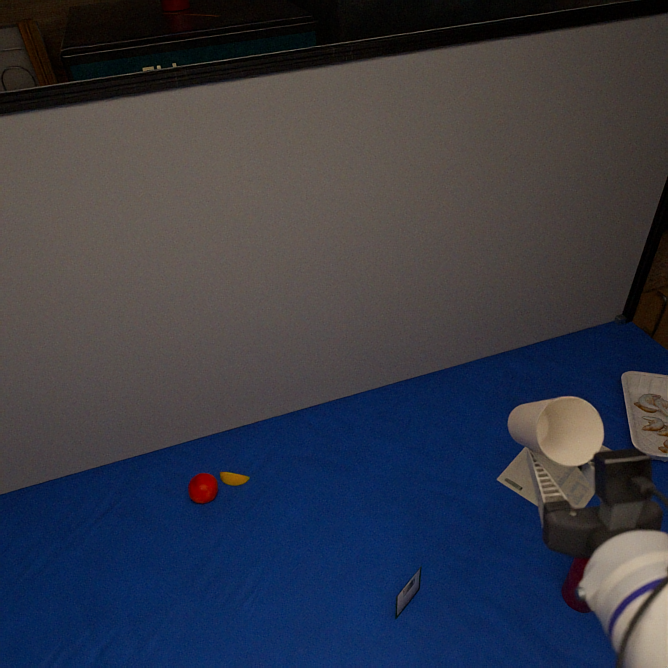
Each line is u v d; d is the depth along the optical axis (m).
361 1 0.954
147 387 1.070
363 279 1.080
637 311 1.593
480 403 1.219
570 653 0.825
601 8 0.886
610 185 1.137
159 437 1.155
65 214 0.833
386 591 0.914
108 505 1.076
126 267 0.912
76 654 0.868
